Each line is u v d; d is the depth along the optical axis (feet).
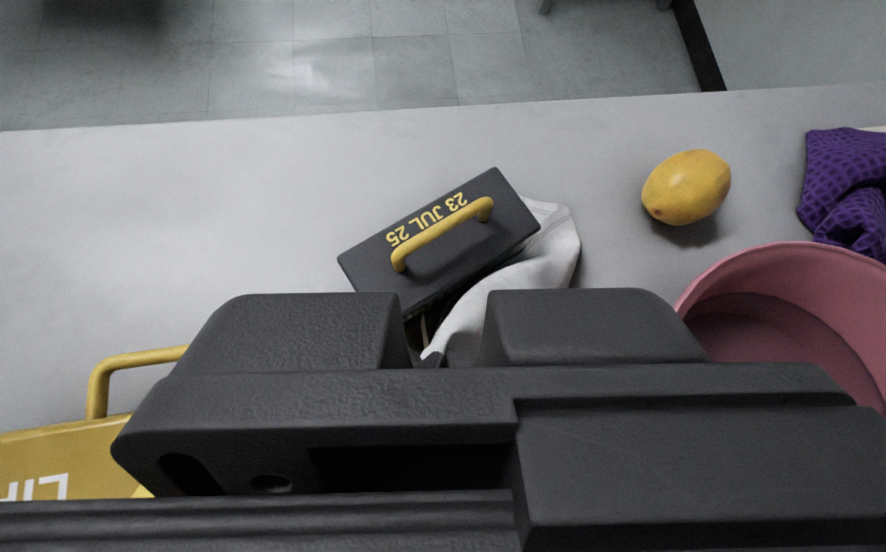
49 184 0.929
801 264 0.754
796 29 3.704
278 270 0.910
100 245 0.897
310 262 0.920
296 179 0.977
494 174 0.773
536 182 1.022
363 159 1.006
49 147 0.955
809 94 1.170
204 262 0.903
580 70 4.884
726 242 1.011
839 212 0.969
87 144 0.964
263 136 1.004
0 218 0.898
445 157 1.024
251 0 4.833
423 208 0.743
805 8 3.606
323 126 1.024
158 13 4.682
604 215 1.009
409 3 4.995
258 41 4.669
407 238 0.722
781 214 1.046
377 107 4.527
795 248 0.731
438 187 0.998
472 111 1.070
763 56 4.059
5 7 4.556
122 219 0.918
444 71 4.736
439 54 4.802
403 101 4.575
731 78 4.471
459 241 0.729
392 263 0.662
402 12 4.946
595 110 1.099
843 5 3.303
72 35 4.513
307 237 0.937
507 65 4.827
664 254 0.990
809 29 3.589
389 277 0.700
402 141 1.028
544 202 1.001
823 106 1.161
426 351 0.460
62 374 0.816
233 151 0.986
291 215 0.950
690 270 0.982
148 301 0.870
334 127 1.026
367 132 1.029
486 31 4.954
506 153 1.040
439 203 0.746
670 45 5.103
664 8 5.247
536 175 1.028
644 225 1.009
